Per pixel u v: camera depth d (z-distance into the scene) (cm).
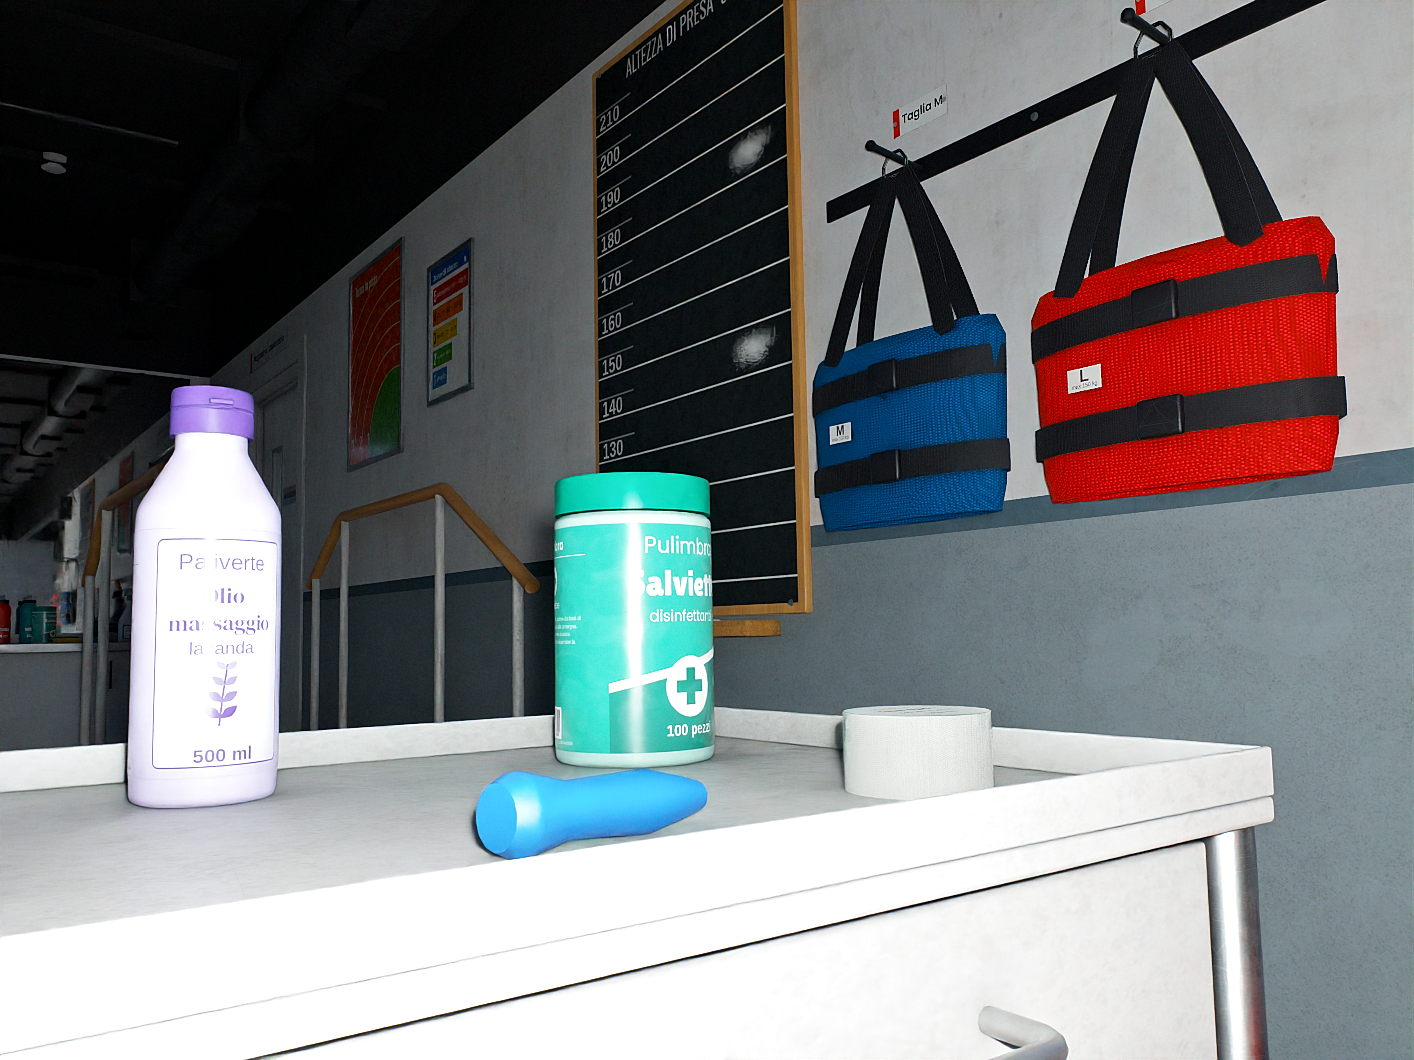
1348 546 128.4
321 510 435.5
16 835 45.8
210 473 54.5
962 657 173.8
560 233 285.7
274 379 498.3
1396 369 125.1
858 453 178.0
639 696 64.9
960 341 163.9
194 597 52.9
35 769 59.8
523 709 279.9
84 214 492.4
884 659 187.3
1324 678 130.0
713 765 65.5
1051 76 164.5
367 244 404.2
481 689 312.9
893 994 36.9
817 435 190.5
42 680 502.7
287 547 508.8
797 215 208.0
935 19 183.6
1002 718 167.1
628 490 65.9
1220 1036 49.1
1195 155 145.6
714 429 225.6
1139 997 45.0
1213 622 141.1
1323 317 124.1
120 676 521.5
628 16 262.6
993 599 169.3
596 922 29.1
